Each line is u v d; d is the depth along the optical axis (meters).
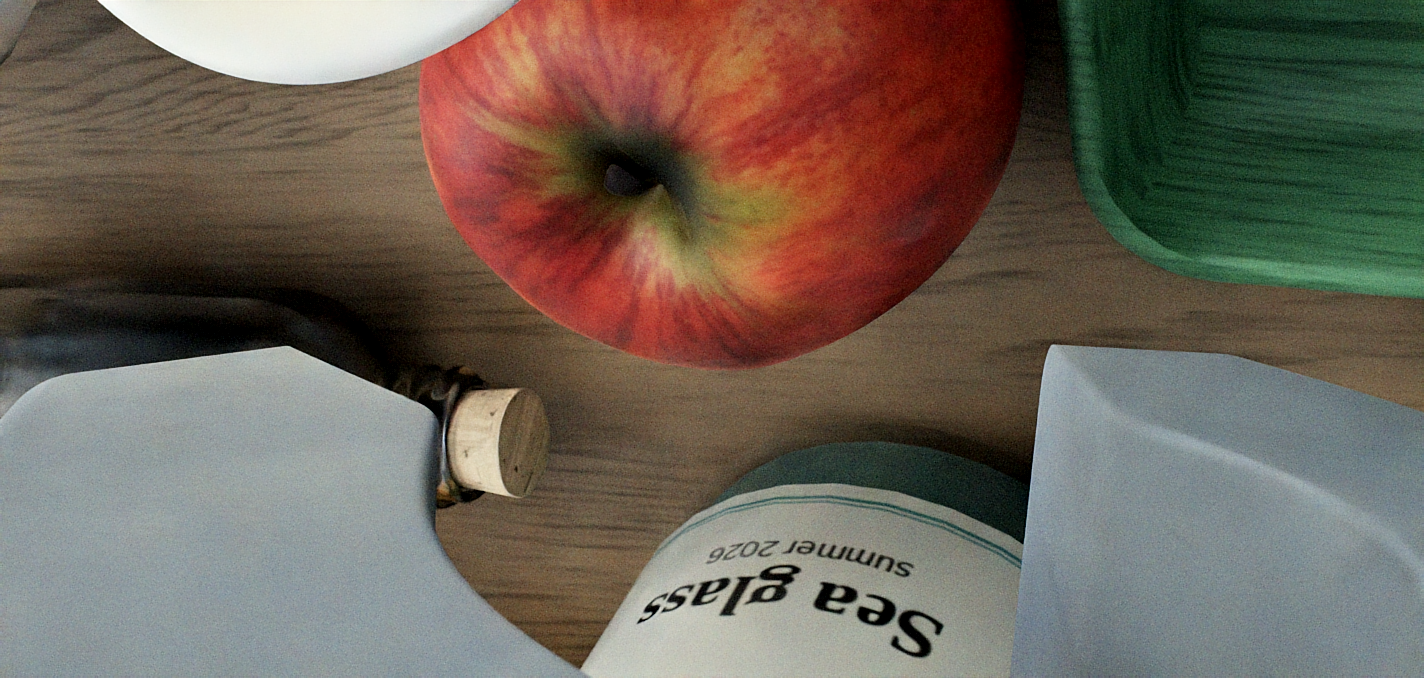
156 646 0.112
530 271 0.323
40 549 0.123
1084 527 0.160
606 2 0.302
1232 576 0.144
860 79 0.300
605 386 0.409
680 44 0.298
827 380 0.393
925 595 0.359
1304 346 0.360
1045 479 0.176
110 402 0.153
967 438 0.390
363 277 0.415
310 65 0.253
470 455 0.389
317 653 0.112
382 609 0.116
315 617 0.115
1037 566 0.178
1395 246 0.317
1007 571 0.367
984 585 0.363
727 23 0.297
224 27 0.255
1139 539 0.151
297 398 0.152
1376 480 0.139
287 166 0.408
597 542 0.428
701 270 0.313
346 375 0.158
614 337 0.327
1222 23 0.331
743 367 0.329
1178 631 0.149
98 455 0.140
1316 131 0.331
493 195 0.318
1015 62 0.320
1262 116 0.333
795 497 0.377
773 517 0.375
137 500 0.130
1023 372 0.379
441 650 0.112
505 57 0.309
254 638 0.113
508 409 0.389
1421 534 0.130
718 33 0.297
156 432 0.145
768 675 0.347
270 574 0.119
